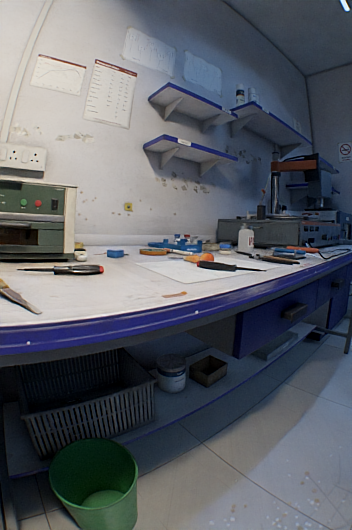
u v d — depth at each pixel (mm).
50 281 320
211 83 1283
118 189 932
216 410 865
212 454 605
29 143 690
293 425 727
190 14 1172
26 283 289
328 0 1197
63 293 276
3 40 565
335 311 1551
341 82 1978
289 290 575
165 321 273
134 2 919
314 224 973
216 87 1311
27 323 173
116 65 895
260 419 790
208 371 971
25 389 565
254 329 472
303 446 600
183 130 1151
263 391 995
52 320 191
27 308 205
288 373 1141
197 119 1212
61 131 767
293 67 2101
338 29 1471
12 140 647
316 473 463
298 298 614
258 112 1238
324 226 1067
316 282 706
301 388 985
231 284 393
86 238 843
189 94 957
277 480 465
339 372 1070
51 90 724
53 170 756
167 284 378
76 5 731
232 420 795
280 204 1704
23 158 650
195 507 382
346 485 382
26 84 657
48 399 613
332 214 1562
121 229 942
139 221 997
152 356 1021
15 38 594
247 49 1551
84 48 789
